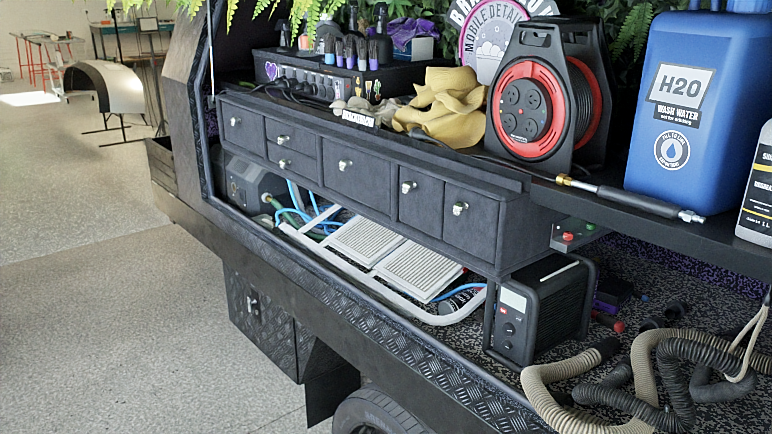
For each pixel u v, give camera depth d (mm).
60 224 4531
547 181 1233
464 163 1356
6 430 2493
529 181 1222
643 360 1349
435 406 1479
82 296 3526
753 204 937
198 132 2328
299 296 1930
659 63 1052
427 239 1446
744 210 953
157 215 4705
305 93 1929
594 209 1117
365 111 1676
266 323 2252
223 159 2340
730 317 1670
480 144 1498
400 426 1650
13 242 4227
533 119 1257
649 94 1082
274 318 2179
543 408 1162
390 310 1574
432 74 1586
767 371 1364
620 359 1486
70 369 2878
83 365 2907
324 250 1950
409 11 2093
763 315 981
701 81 990
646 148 1110
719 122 985
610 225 1099
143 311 3372
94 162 6012
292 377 2187
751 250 928
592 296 1484
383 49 1912
